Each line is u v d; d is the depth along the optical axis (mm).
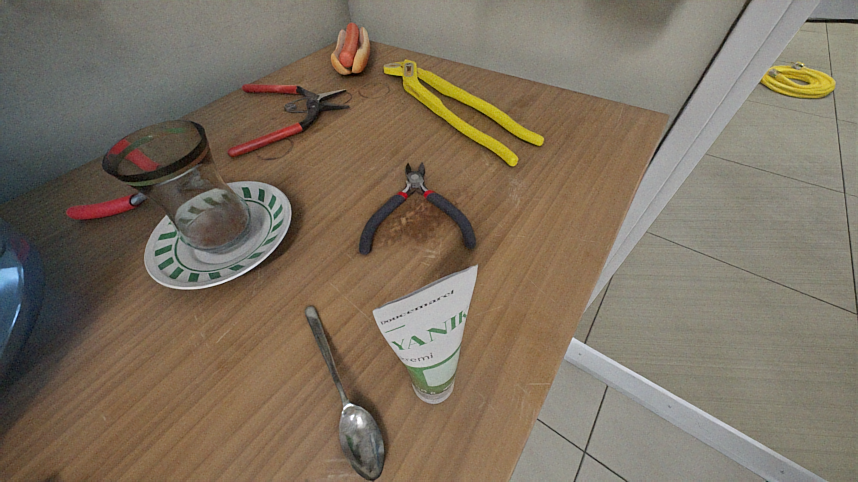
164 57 391
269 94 442
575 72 416
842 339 897
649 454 755
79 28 326
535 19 405
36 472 176
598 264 241
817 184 1276
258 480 168
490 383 192
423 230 271
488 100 402
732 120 1576
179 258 254
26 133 328
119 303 241
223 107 426
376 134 367
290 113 407
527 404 184
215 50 430
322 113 403
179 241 265
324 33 549
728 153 1422
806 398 811
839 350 879
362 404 189
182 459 176
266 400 193
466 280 119
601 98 391
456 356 150
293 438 180
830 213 1180
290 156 348
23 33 300
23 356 219
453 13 462
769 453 741
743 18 295
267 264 257
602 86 408
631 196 284
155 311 236
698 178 1332
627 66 379
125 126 389
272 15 470
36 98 323
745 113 1608
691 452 753
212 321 228
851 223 1146
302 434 181
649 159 315
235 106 426
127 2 346
